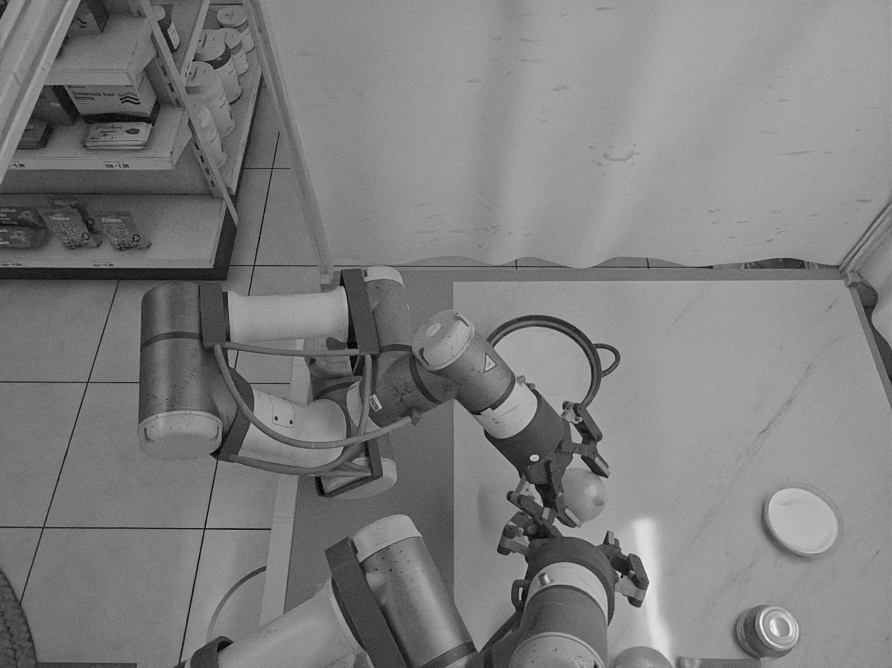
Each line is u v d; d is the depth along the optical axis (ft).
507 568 3.063
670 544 3.111
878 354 3.597
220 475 5.984
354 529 3.159
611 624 2.944
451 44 2.716
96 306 6.873
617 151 3.129
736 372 3.546
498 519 3.173
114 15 5.217
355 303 2.454
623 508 3.195
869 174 3.331
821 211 3.576
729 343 3.632
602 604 1.720
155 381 2.146
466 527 3.156
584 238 3.665
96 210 6.858
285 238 7.287
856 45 2.669
